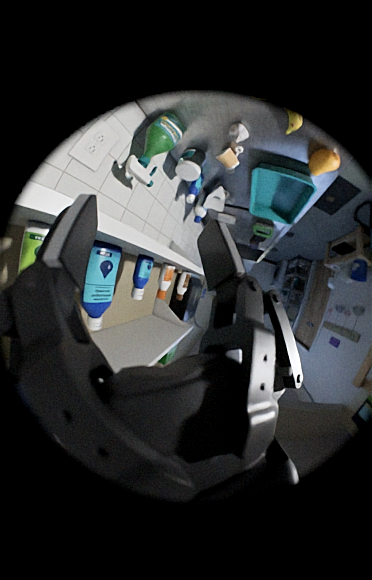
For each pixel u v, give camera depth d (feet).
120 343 1.128
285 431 2.416
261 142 0.611
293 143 0.461
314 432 2.077
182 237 2.341
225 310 0.216
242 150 0.787
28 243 0.181
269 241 3.010
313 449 1.550
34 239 0.198
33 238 0.193
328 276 5.937
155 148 0.603
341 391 2.400
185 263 1.114
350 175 1.035
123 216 1.006
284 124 0.312
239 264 0.181
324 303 5.921
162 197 1.377
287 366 0.168
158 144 0.591
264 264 13.038
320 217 3.547
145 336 1.448
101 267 0.647
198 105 0.326
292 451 1.784
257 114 0.314
